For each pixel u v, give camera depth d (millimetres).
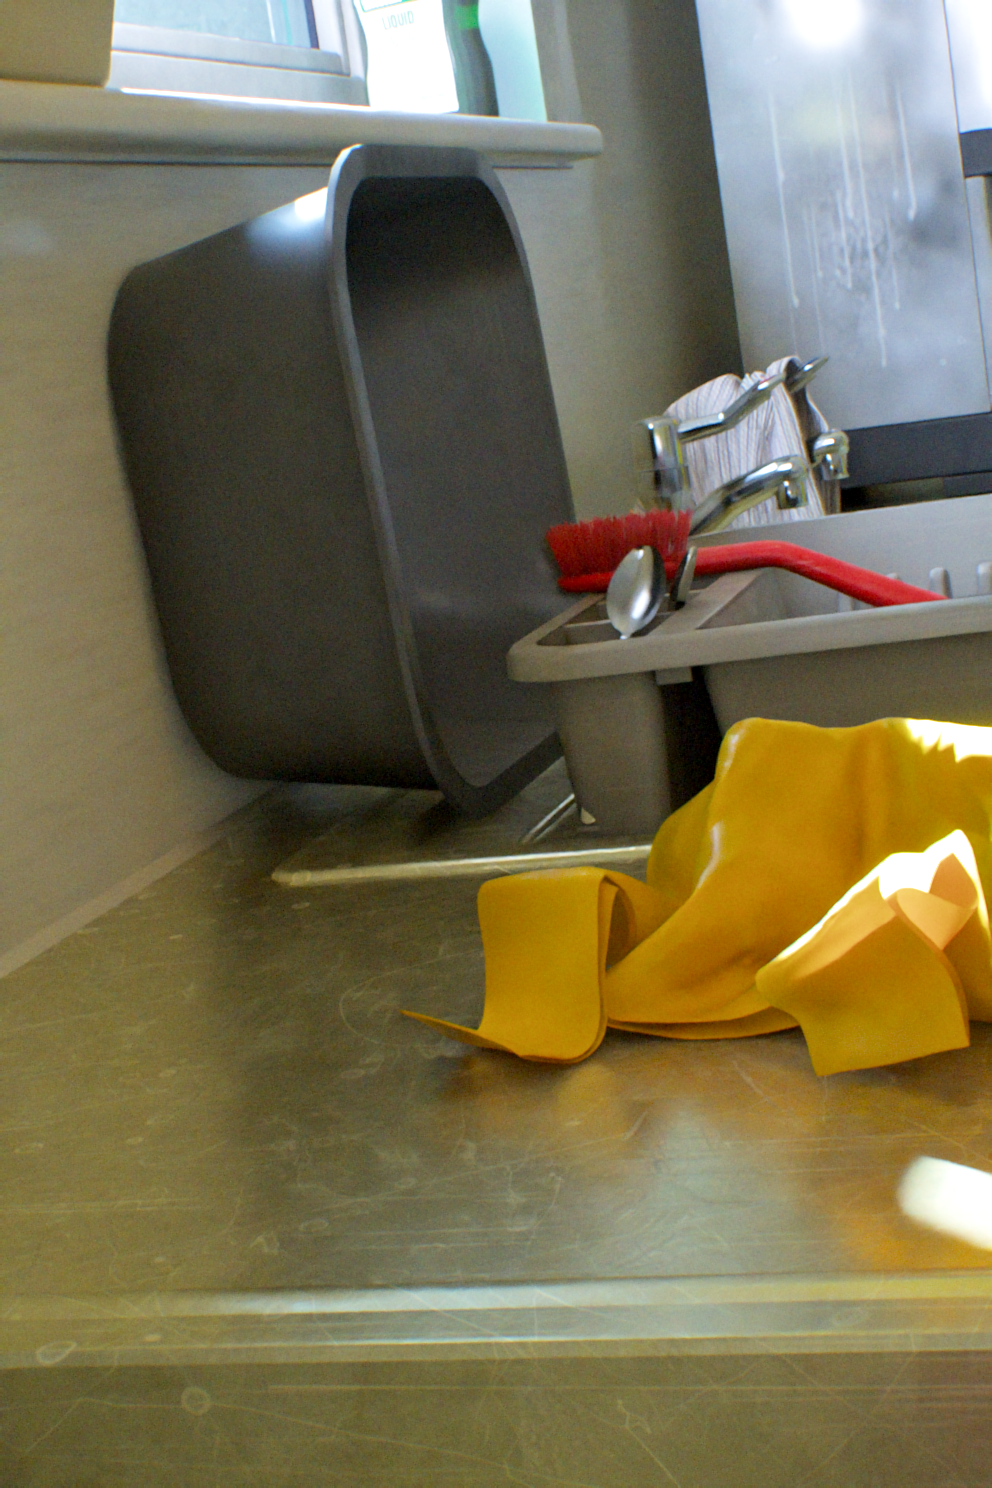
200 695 1244
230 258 1205
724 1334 603
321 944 1045
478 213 1419
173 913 1142
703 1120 763
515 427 1459
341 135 1462
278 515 1203
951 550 1482
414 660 1185
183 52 1679
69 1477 655
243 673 1230
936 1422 588
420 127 1601
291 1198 748
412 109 1885
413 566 1482
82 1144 828
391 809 1292
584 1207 706
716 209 2639
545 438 1458
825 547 1502
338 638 1204
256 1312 659
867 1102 757
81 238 1221
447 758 1211
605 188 2202
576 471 2031
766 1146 733
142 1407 646
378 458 1175
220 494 1213
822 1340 595
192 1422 643
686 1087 796
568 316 2049
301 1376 632
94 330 1226
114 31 1580
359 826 1259
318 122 1428
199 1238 726
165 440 1219
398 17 1877
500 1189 730
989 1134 716
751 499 1736
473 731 1391
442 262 1440
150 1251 722
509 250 1437
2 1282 715
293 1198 748
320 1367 631
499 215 1422
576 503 2022
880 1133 729
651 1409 607
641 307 2288
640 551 1207
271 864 1214
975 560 1478
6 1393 656
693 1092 790
